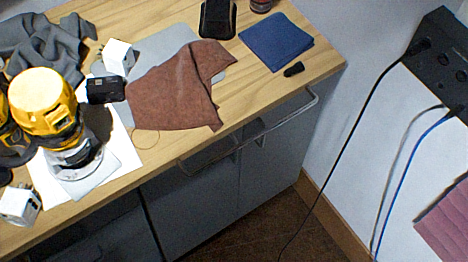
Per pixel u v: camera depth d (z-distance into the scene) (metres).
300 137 1.486
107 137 1.045
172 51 1.165
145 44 1.173
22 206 0.889
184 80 1.078
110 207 1.079
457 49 0.817
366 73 1.160
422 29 0.864
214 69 1.135
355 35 1.126
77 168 0.989
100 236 1.164
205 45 1.159
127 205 1.123
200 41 1.155
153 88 1.085
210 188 1.359
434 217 1.116
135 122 1.049
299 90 1.146
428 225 1.158
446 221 1.104
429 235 1.192
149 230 1.325
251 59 1.168
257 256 1.789
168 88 1.091
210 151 1.170
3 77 1.039
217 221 1.633
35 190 0.978
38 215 0.951
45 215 0.952
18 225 0.936
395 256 1.486
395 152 1.215
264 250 1.802
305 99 1.278
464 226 1.049
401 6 0.953
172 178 1.158
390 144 1.217
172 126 1.060
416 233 1.315
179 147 1.039
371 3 1.025
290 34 1.199
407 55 0.855
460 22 0.839
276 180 1.679
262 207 1.887
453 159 1.038
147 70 1.134
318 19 1.226
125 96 1.095
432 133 1.057
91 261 1.248
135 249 1.372
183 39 1.186
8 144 0.942
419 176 1.176
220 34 1.186
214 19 1.156
